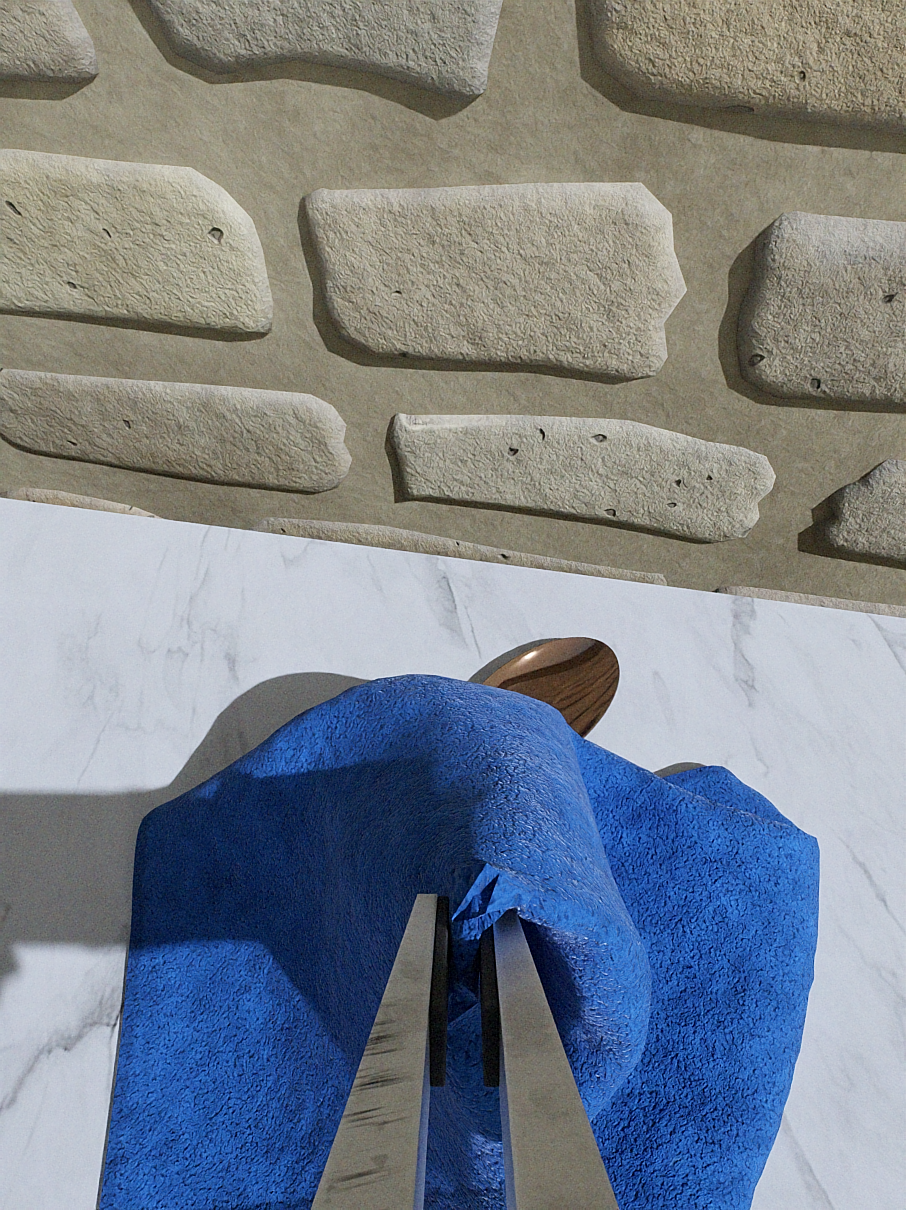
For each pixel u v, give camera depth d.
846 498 0.381
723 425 0.367
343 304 0.353
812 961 0.201
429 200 0.310
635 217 0.299
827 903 0.222
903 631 0.284
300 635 0.289
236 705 0.270
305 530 0.483
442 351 0.362
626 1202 0.172
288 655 0.283
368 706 0.204
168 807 0.234
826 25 0.242
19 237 0.360
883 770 0.248
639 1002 0.143
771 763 0.251
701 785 0.240
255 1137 0.184
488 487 0.423
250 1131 0.185
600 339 0.342
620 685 0.272
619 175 0.294
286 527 0.485
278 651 0.284
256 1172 0.180
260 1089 0.189
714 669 0.275
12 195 0.343
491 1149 0.121
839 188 0.282
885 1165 0.182
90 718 0.267
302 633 0.289
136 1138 0.187
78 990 0.211
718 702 0.266
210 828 0.222
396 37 0.268
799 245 0.293
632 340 0.339
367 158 0.307
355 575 0.308
